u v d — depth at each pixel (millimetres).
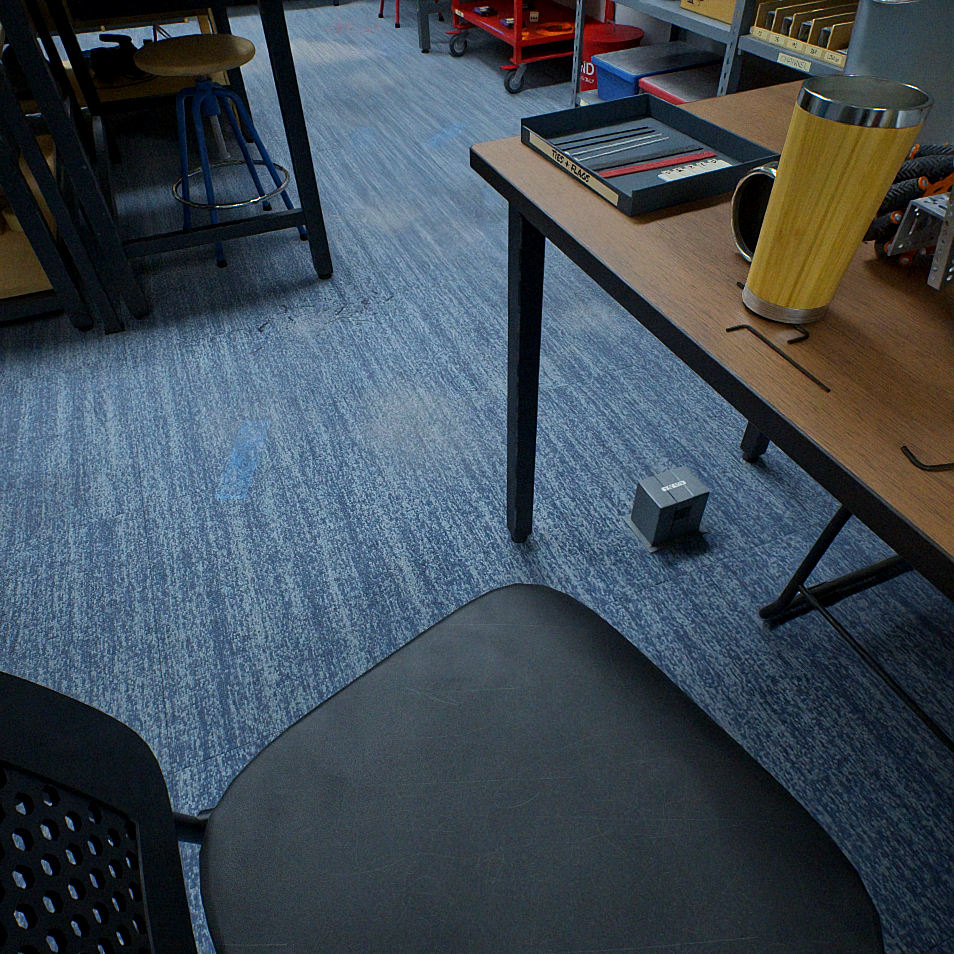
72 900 399
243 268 2221
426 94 3398
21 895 365
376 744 633
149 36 4296
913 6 723
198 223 2459
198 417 1697
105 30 4412
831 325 584
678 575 1319
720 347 567
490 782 607
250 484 1527
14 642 1260
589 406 1683
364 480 1525
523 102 3273
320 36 4214
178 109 2112
